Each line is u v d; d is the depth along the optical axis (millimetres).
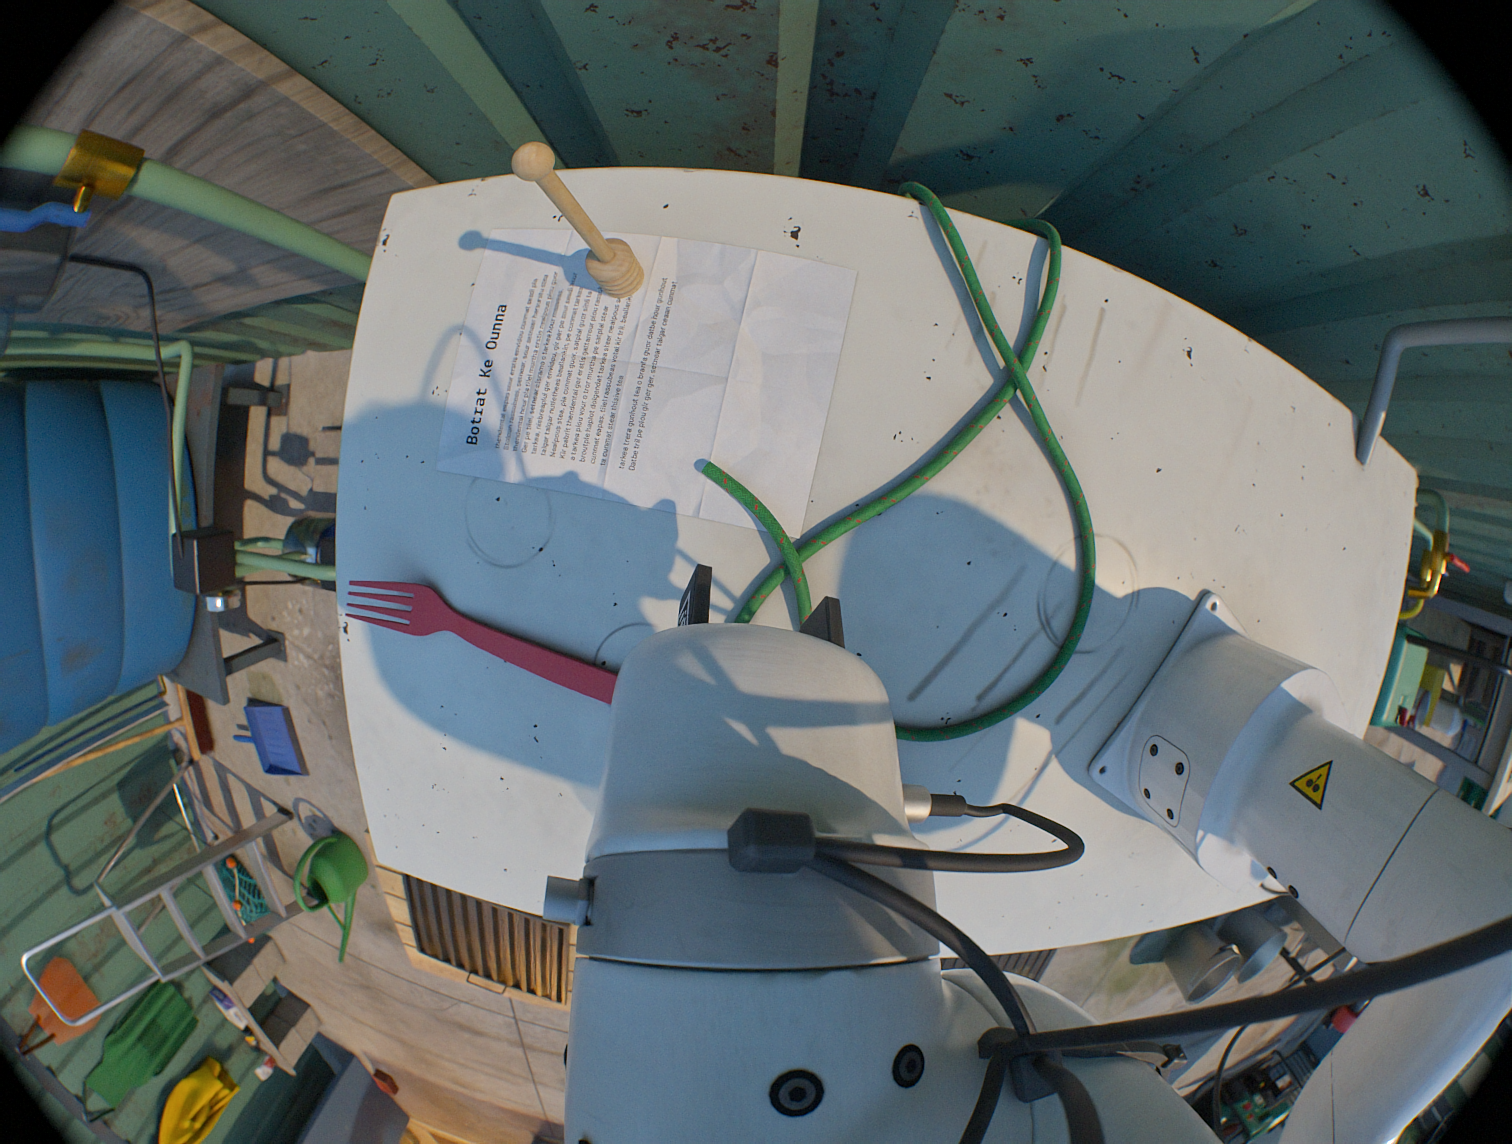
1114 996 1465
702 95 233
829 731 112
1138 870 277
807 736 109
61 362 420
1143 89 131
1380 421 183
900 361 218
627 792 101
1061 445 223
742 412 224
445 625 244
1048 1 101
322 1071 1687
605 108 246
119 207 124
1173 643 242
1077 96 161
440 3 124
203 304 427
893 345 216
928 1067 65
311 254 270
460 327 216
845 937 73
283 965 1594
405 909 1213
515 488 233
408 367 220
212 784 1345
